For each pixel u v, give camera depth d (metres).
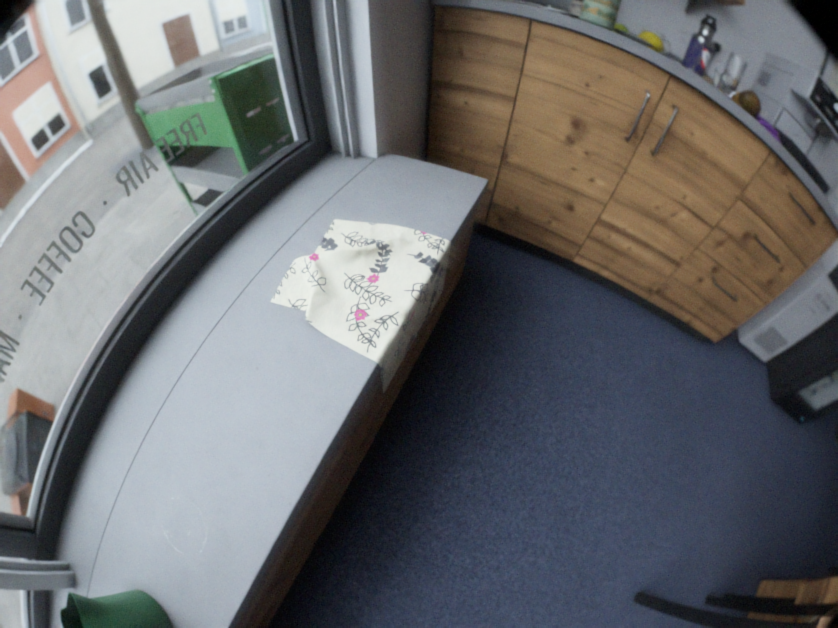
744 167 0.371
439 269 0.547
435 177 0.658
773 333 0.769
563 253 1.022
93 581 0.204
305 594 0.603
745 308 0.666
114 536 0.267
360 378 0.425
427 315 0.632
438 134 0.845
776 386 0.788
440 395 0.894
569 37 0.405
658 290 0.893
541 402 0.882
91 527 0.261
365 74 0.493
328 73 0.512
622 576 0.593
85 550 0.232
